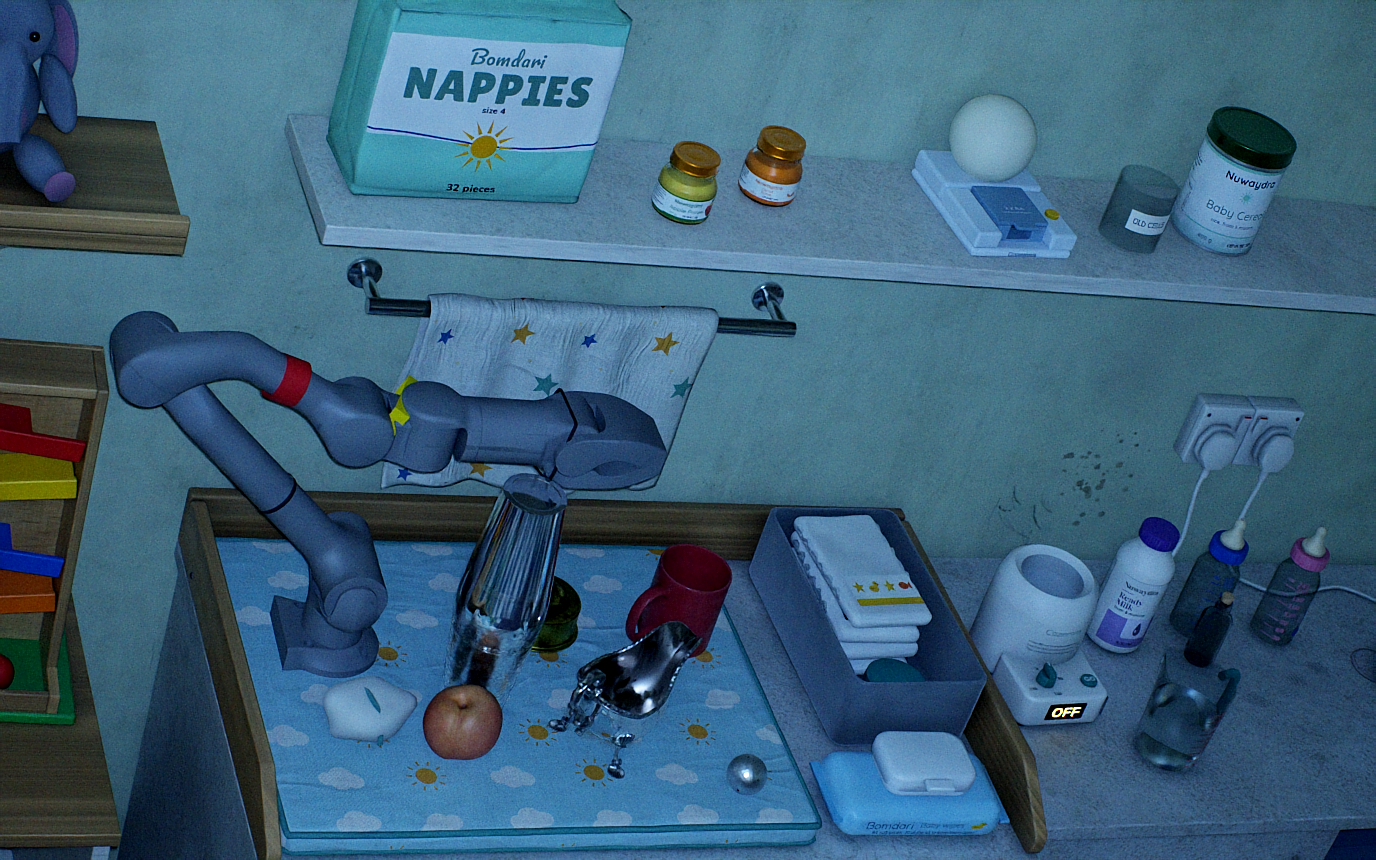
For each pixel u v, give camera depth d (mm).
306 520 2823
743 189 2913
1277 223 3215
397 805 2802
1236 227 3093
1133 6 3034
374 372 3039
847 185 2997
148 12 2681
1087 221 3086
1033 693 3213
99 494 3029
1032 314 3274
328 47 2767
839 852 2977
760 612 3269
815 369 3227
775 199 2905
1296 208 3260
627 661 2976
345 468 3110
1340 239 3230
